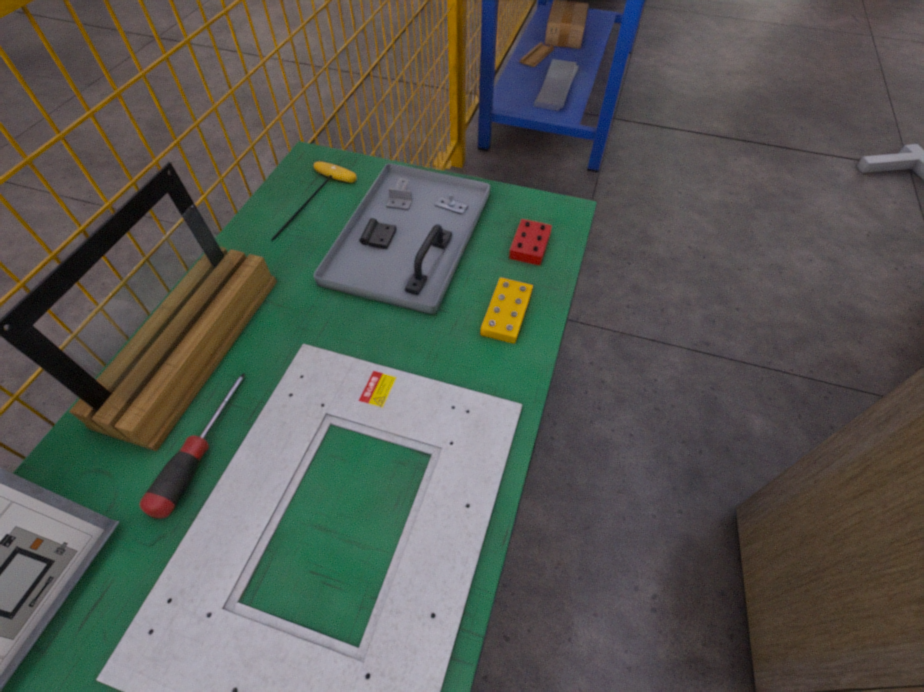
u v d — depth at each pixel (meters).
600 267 1.939
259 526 0.590
